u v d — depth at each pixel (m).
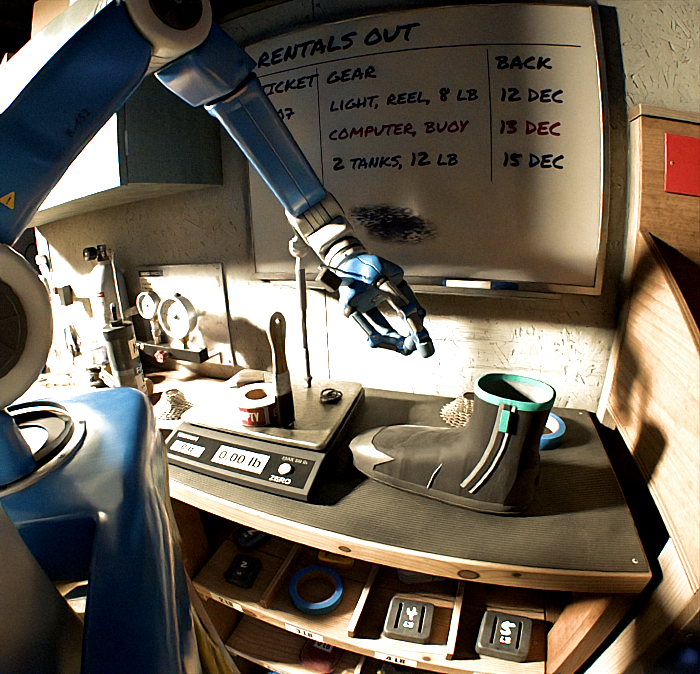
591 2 0.401
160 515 0.194
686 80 0.393
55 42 0.493
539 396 0.407
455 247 0.647
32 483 0.185
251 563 0.667
